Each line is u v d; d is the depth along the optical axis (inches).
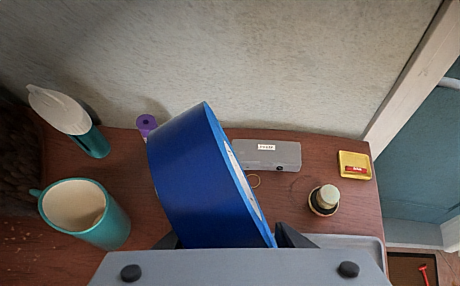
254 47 12.59
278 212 17.93
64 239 14.51
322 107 17.69
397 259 57.47
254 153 17.17
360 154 19.70
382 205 51.65
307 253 3.29
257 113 18.04
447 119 26.15
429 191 45.29
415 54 12.92
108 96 15.06
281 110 17.91
